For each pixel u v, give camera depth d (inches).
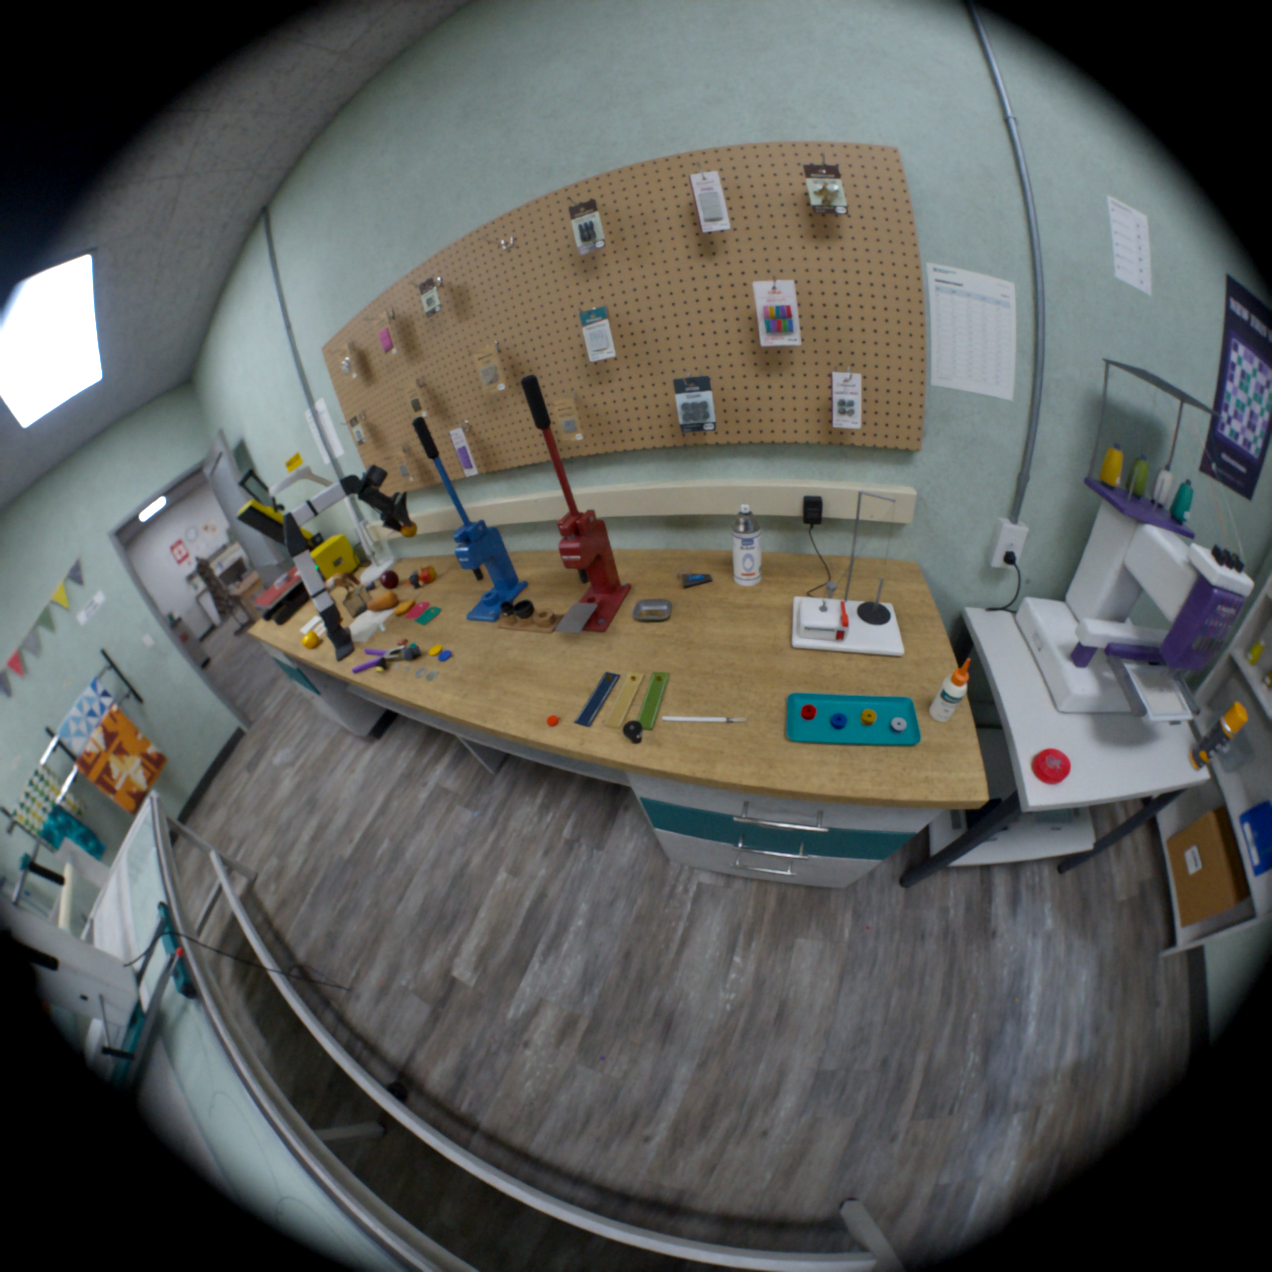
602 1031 27.97
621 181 16.21
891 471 27.96
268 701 90.53
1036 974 15.89
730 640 28.85
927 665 22.79
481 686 29.76
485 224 20.17
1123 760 13.43
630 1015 29.54
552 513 41.63
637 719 24.53
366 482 36.43
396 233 21.17
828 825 22.70
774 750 20.98
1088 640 16.91
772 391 26.44
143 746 36.70
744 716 23.30
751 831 26.90
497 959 36.18
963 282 14.16
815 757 19.98
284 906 38.34
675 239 19.52
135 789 30.93
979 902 28.31
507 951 37.17
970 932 25.84
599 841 49.51
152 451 37.69
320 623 47.11
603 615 33.18
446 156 14.18
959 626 34.79
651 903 41.34
